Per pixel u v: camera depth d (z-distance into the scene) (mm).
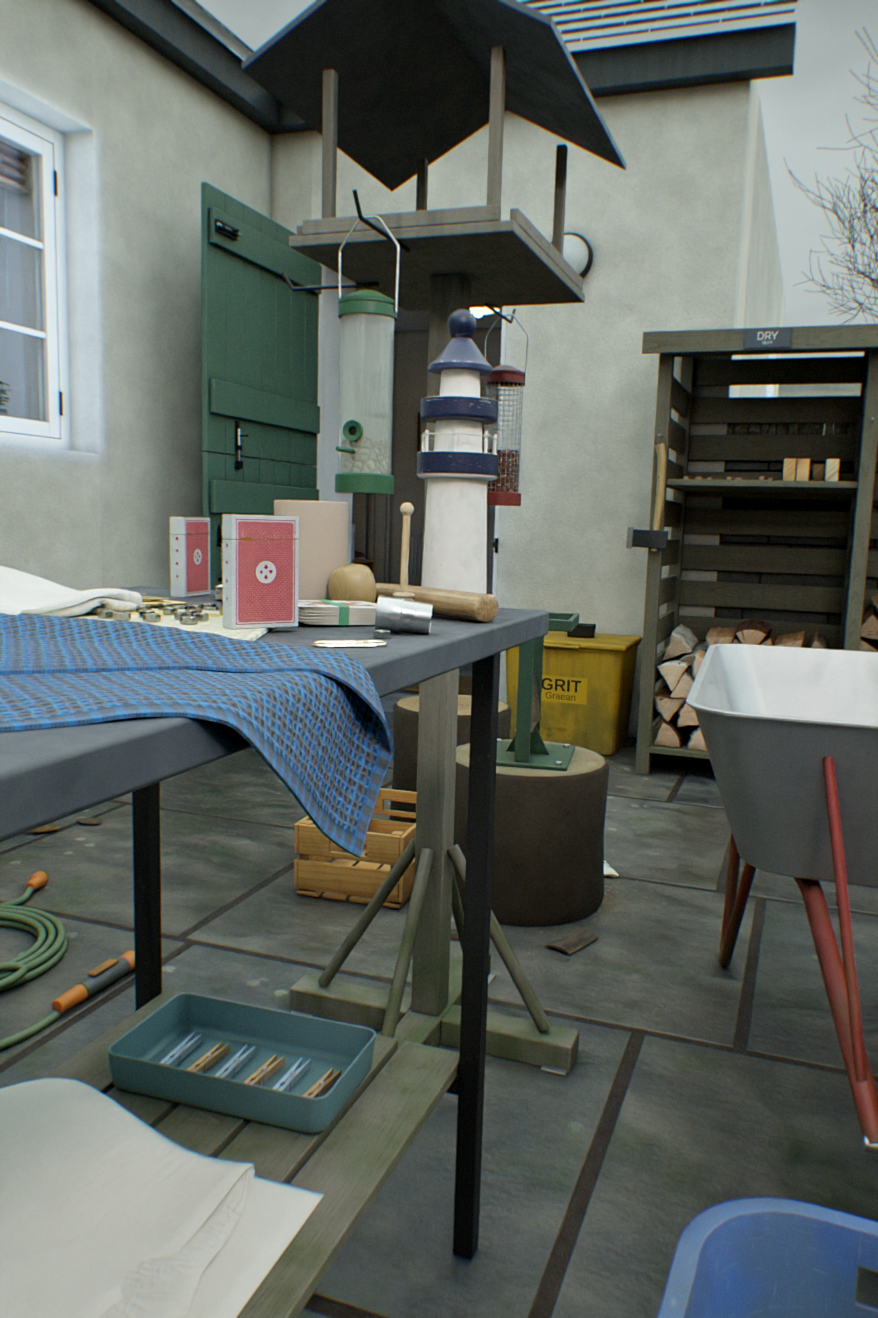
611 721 3703
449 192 4062
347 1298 1097
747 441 3756
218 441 3664
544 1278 1137
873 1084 1149
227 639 648
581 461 4012
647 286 3842
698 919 2193
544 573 4121
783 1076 1571
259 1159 959
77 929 2040
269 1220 873
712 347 3113
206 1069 1100
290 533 808
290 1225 868
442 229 1280
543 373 4021
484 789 1081
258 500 3916
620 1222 1230
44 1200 857
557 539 4085
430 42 1424
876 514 3635
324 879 2233
